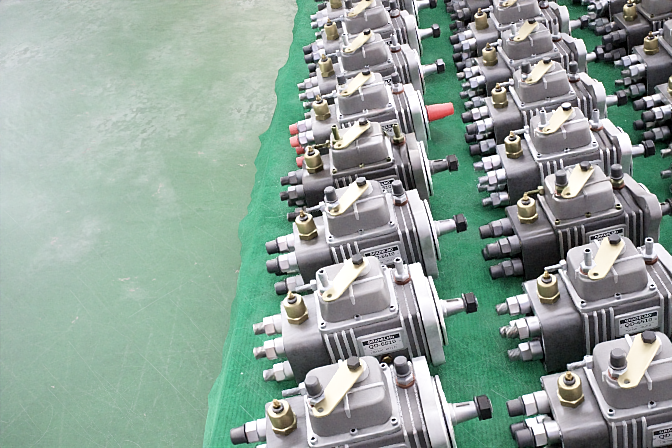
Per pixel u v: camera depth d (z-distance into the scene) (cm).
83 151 166.5
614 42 151.9
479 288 105.6
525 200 101.0
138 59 201.2
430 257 99.2
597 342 89.8
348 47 132.9
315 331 87.6
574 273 88.7
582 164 100.1
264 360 96.8
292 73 158.3
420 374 78.8
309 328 88.2
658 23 148.8
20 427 109.0
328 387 73.9
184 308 126.9
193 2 230.5
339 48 147.3
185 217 146.5
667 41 139.1
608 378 75.0
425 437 73.9
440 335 88.2
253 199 133.4
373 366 76.1
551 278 89.1
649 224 98.0
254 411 90.7
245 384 93.9
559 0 183.0
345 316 86.2
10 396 113.5
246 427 80.3
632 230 100.5
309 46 152.5
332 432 74.1
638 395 74.9
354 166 110.4
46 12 228.7
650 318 88.3
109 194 153.4
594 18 168.6
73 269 135.7
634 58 142.3
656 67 137.7
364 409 73.0
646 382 74.2
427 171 111.1
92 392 113.6
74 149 167.3
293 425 76.8
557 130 110.8
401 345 87.7
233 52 202.4
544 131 109.3
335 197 96.6
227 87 187.1
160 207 149.3
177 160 162.3
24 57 204.8
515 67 135.7
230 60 198.7
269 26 214.6
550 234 100.3
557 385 80.8
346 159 109.9
